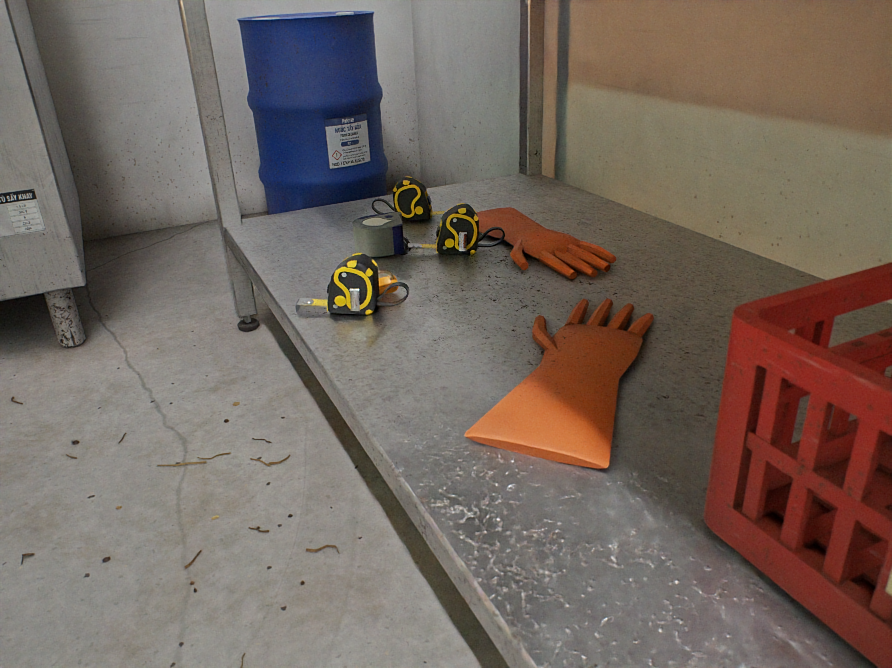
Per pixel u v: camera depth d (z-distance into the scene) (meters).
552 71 1.461
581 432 0.618
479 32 1.687
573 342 0.756
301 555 0.802
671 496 0.558
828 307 0.483
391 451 0.627
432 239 1.130
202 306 1.443
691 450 0.609
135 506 0.891
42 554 0.822
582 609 0.463
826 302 0.480
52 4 1.642
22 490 0.930
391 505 0.871
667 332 0.807
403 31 2.005
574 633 0.446
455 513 0.551
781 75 0.986
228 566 0.791
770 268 0.962
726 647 0.432
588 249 1.022
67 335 1.285
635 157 1.293
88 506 0.895
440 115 1.975
